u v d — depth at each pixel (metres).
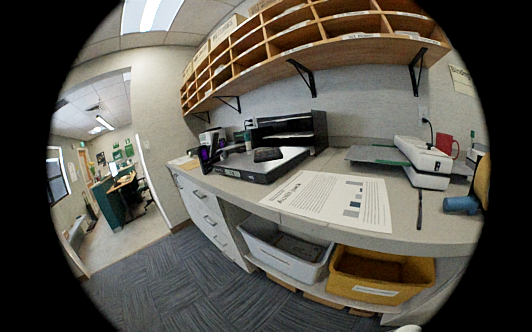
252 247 0.649
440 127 0.265
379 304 0.230
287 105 0.852
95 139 1.940
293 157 0.466
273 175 0.388
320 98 0.698
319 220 0.218
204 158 0.560
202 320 0.431
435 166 0.146
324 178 0.369
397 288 0.172
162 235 1.313
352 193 0.269
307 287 0.474
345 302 0.330
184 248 1.145
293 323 0.437
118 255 0.743
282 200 0.300
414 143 0.256
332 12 0.268
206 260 1.016
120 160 3.019
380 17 0.136
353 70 0.506
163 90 1.098
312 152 0.627
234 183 0.438
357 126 0.622
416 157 0.195
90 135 1.532
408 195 0.195
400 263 0.364
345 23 0.254
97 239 0.783
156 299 0.470
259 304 0.609
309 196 0.296
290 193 0.324
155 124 1.123
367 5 0.141
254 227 0.736
